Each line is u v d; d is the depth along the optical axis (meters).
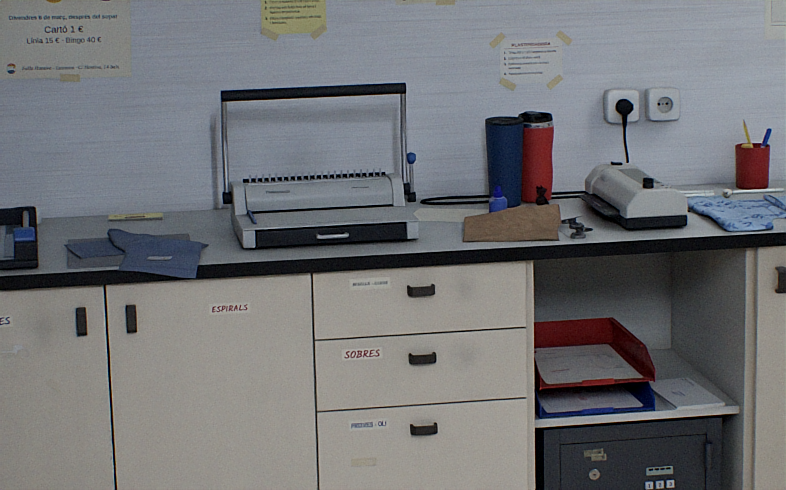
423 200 4.973
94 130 4.876
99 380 4.392
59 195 4.893
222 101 4.618
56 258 4.447
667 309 5.170
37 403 4.380
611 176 4.788
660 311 5.168
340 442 4.505
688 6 5.049
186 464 4.459
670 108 5.062
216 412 4.447
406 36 4.951
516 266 4.491
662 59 5.064
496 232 4.567
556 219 4.611
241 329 4.420
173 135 4.908
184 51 4.873
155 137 4.902
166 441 4.442
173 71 4.878
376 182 4.688
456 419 4.538
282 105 4.936
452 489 4.569
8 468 4.398
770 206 4.804
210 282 4.389
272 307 4.421
